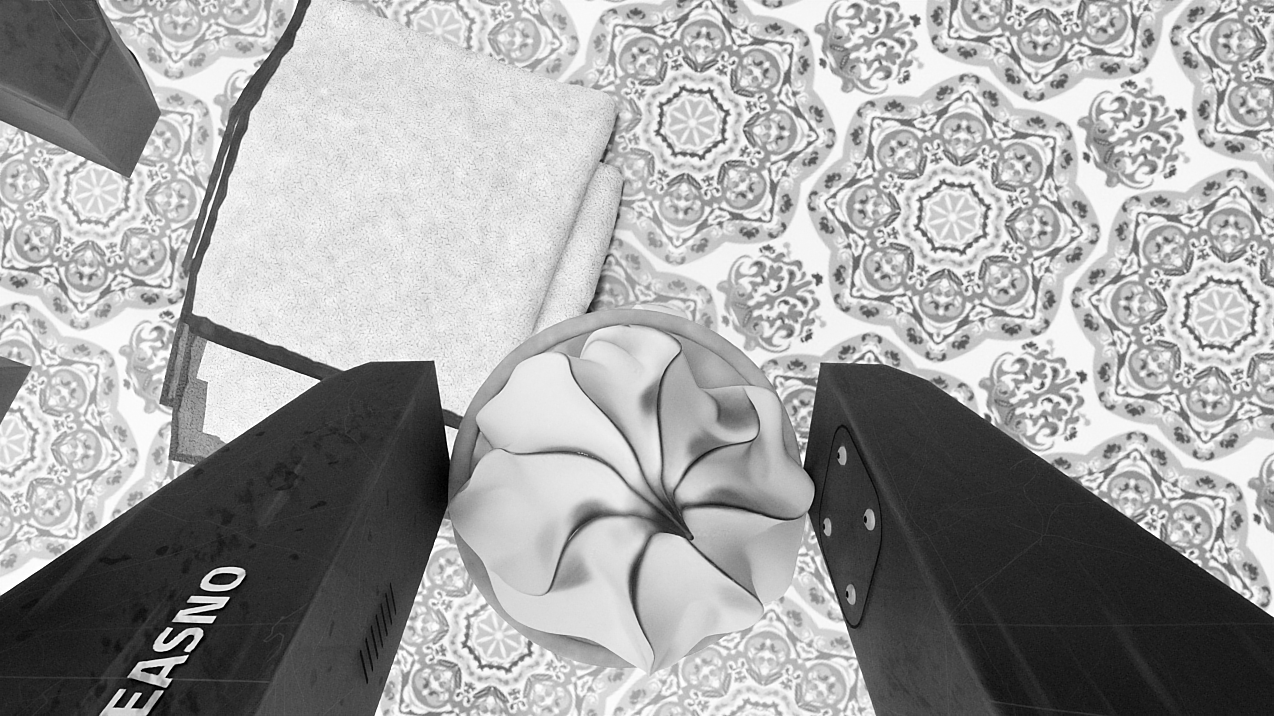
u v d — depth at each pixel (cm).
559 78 29.4
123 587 6.8
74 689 5.8
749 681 28.8
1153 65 28.6
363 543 7.9
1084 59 28.7
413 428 9.8
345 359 27.5
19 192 30.0
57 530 29.8
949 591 6.8
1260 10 28.5
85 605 6.6
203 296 28.0
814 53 29.0
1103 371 28.5
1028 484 8.3
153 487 29.7
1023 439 28.6
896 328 28.8
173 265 29.8
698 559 9.1
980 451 8.8
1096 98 28.6
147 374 29.8
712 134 29.1
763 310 29.0
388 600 8.8
